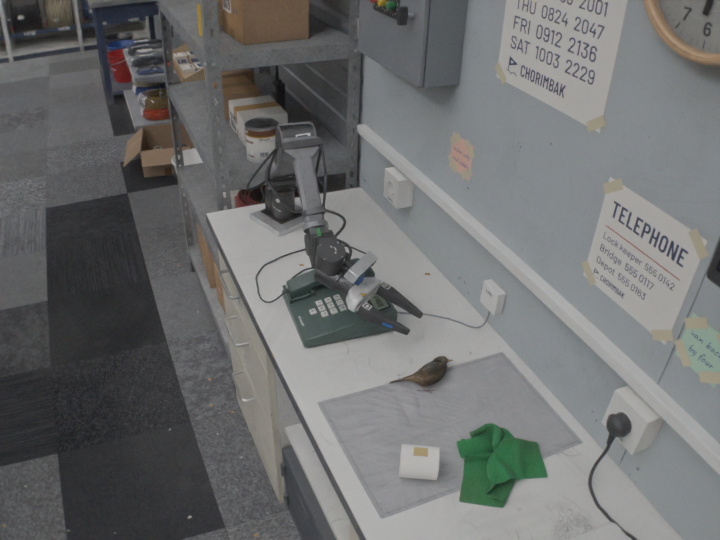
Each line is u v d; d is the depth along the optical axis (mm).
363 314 1299
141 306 2893
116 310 2861
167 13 2190
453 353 1372
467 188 1411
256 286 1551
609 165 986
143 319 2816
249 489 2092
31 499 1990
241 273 1595
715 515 904
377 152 1819
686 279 885
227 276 1850
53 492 2022
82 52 6551
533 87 1113
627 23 872
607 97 951
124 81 5264
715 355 859
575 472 1108
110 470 2120
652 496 1038
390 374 1313
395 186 1650
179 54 3797
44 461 2128
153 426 2301
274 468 1860
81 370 2525
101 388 2448
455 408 1237
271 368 1588
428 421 1207
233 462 2184
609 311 1062
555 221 1149
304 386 1277
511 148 1224
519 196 1236
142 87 4824
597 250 1057
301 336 1370
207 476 2128
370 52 1478
